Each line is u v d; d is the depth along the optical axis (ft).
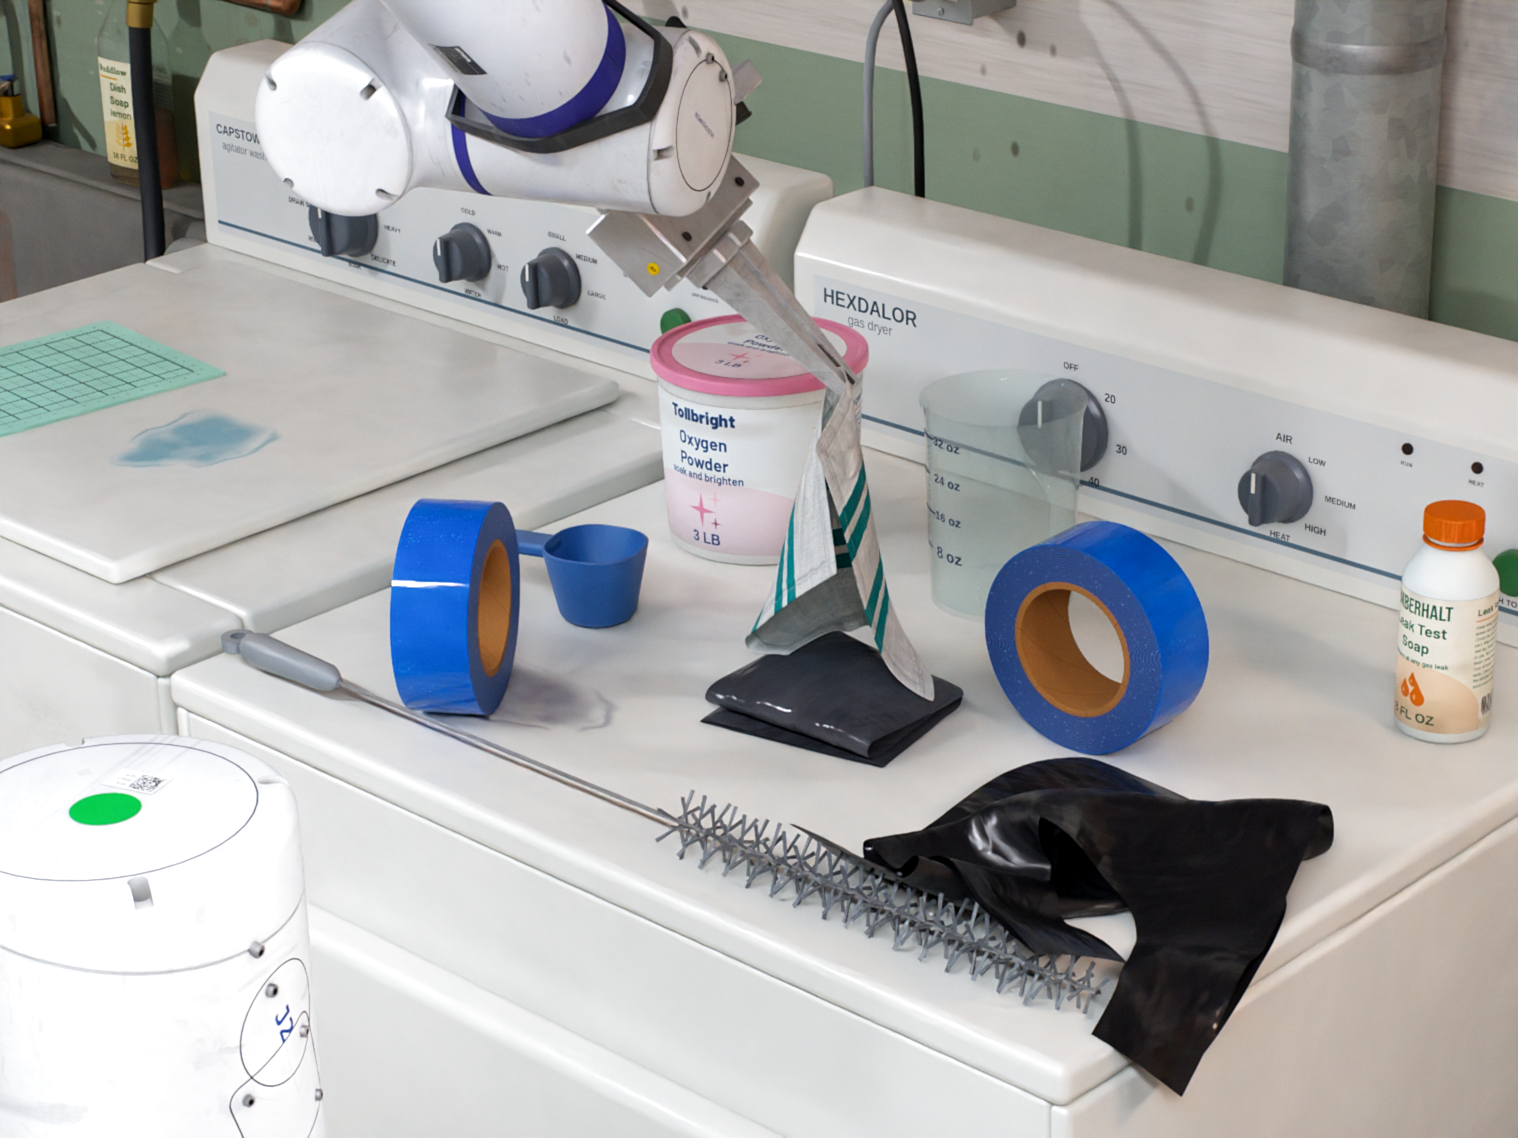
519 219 8.889
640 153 5.804
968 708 6.864
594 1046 6.405
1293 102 7.695
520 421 8.318
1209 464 7.506
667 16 9.472
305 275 9.595
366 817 6.775
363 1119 6.908
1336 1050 6.232
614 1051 6.432
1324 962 6.115
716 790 6.545
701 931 6.119
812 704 6.708
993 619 6.708
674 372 7.452
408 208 9.197
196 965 4.435
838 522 6.849
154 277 9.606
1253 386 7.357
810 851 6.304
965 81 8.777
